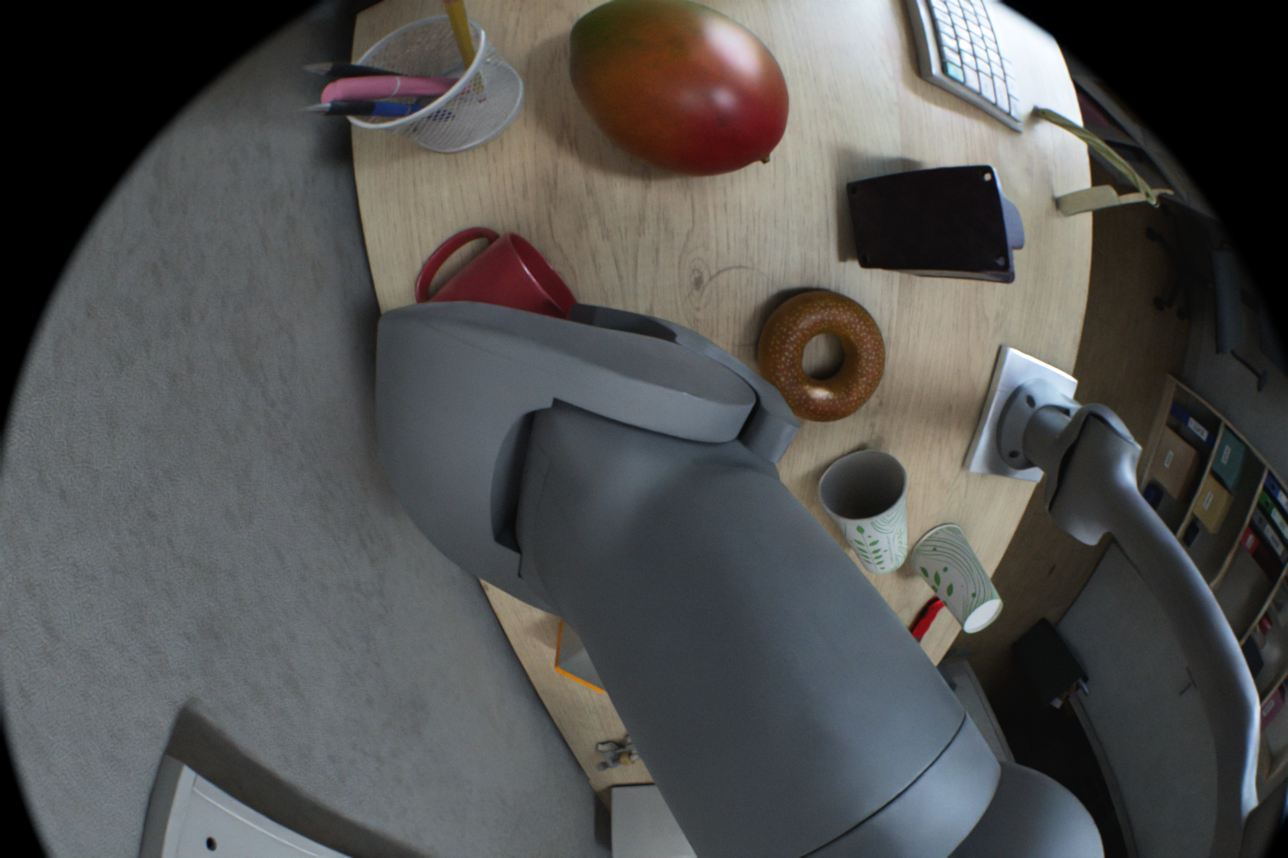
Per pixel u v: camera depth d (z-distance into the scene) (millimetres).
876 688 58
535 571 116
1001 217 104
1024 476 340
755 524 75
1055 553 1479
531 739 607
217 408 119
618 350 88
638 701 74
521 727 573
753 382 109
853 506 380
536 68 111
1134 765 1085
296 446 190
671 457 84
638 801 915
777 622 64
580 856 759
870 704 56
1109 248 444
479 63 68
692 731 65
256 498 159
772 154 170
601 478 82
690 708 66
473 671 445
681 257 229
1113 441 177
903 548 353
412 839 262
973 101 84
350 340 230
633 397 81
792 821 53
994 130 102
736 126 113
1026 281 203
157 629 87
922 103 109
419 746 309
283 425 175
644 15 56
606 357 82
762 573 69
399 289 218
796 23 75
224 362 116
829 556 75
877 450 340
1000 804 56
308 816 163
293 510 191
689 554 73
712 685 64
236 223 80
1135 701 1187
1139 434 950
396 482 126
